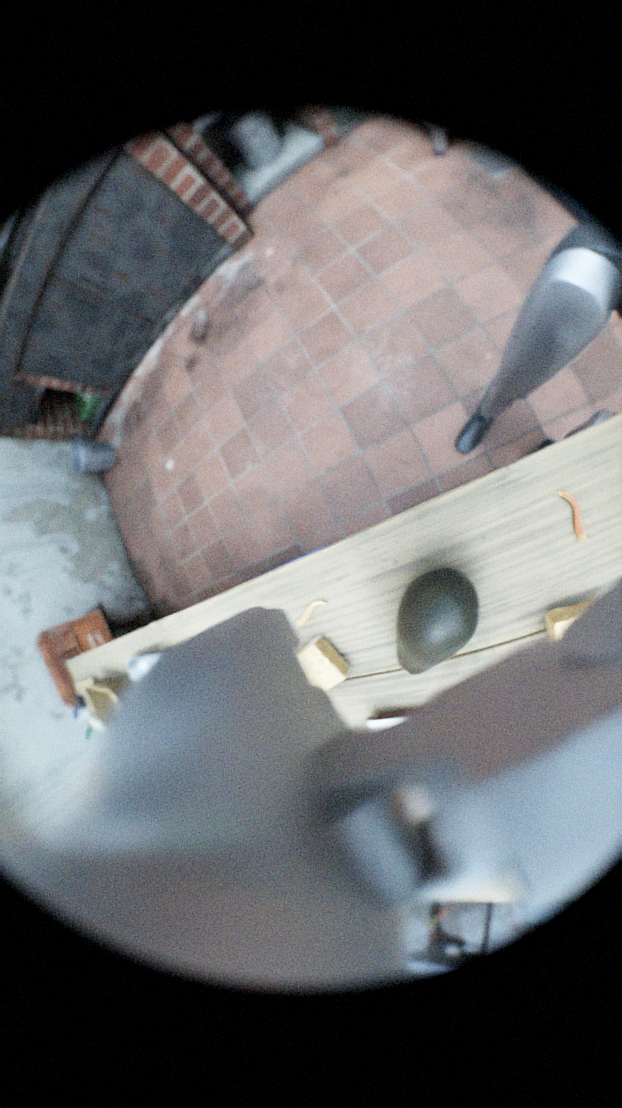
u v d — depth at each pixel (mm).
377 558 240
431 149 479
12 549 1130
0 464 1158
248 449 1144
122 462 1626
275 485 1119
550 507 166
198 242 837
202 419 1232
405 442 857
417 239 643
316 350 917
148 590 1744
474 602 157
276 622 72
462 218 551
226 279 1010
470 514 197
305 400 983
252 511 1198
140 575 1758
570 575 166
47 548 1312
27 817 687
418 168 533
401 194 601
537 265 503
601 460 140
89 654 691
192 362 1196
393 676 255
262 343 1008
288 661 58
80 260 658
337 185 678
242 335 1041
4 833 573
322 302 858
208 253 911
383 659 256
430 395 784
